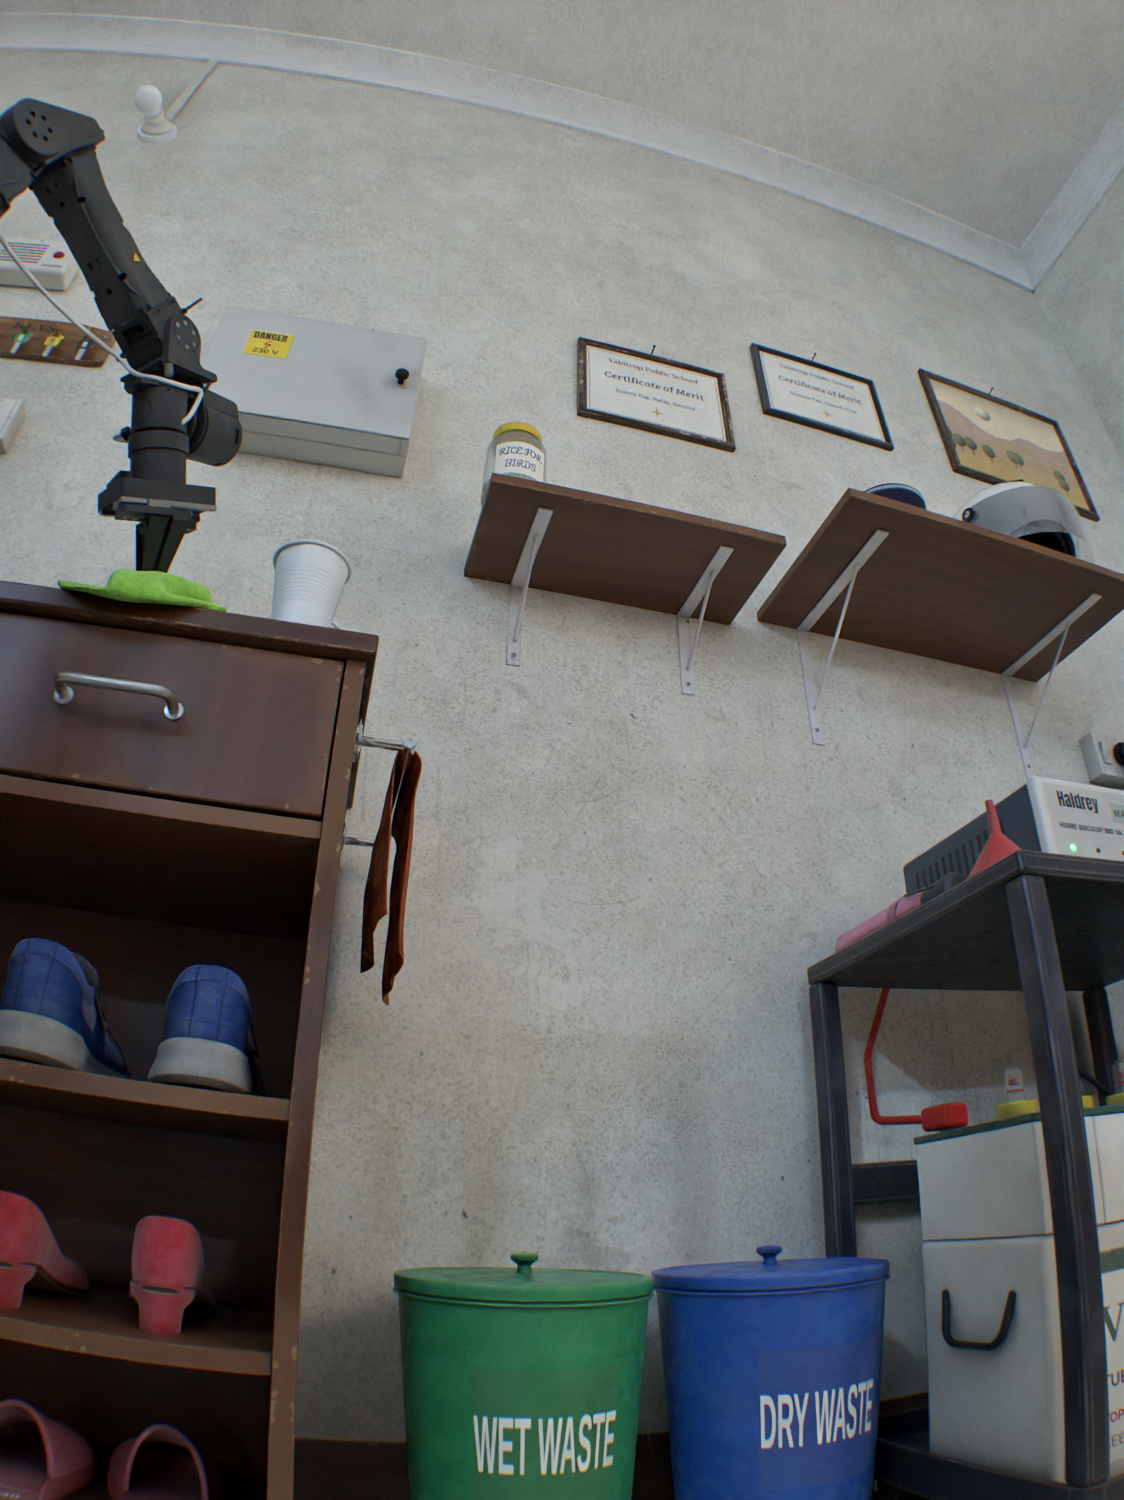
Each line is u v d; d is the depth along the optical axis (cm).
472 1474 58.5
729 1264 82.8
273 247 156.5
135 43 184.1
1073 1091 67.1
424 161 185.6
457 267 167.2
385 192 175.0
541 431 149.6
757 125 216.4
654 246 191.1
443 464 139.9
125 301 76.9
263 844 73.7
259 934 96.9
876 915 107.0
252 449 129.7
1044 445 198.2
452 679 121.6
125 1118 75.7
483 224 177.5
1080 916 88.8
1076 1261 60.0
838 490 164.7
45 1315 52.8
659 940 111.9
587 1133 98.0
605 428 154.4
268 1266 81.1
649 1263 92.5
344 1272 83.9
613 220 192.4
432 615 125.6
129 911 91.9
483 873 109.8
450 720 118.5
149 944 93.2
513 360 157.0
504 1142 95.1
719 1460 65.4
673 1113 101.7
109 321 78.3
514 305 165.5
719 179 219.9
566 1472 58.9
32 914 90.6
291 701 77.0
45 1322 50.2
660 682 130.9
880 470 172.1
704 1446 66.9
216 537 122.0
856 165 224.7
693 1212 96.5
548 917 109.4
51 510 116.5
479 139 197.4
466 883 108.6
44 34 177.5
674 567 128.0
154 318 78.4
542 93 208.5
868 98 206.2
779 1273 70.9
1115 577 128.7
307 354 132.2
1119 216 209.0
